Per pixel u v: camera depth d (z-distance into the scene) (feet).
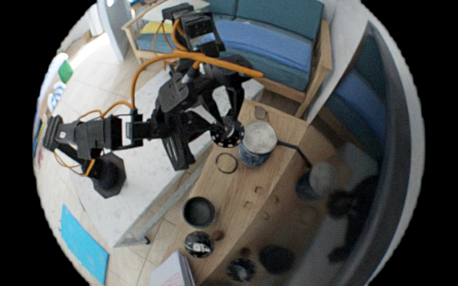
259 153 1.470
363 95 0.439
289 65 3.228
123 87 4.760
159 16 3.147
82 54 6.003
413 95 0.479
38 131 3.355
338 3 2.454
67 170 3.709
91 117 4.378
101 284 2.420
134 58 5.278
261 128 1.555
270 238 0.594
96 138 0.770
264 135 1.532
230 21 3.699
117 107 4.481
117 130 0.817
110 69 5.155
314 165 0.673
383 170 0.195
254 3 3.480
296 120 2.008
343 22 2.254
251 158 1.606
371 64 0.421
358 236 0.168
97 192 2.118
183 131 1.050
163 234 3.331
